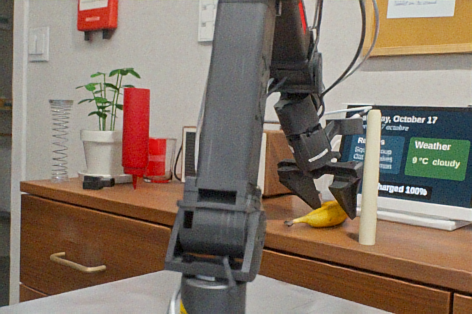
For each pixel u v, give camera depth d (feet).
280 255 2.575
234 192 1.717
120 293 2.100
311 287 2.472
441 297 2.106
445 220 2.867
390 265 2.233
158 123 5.177
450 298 2.099
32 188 3.920
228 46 1.777
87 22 5.631
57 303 1.964
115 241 3.344
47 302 1.970
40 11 6.390
